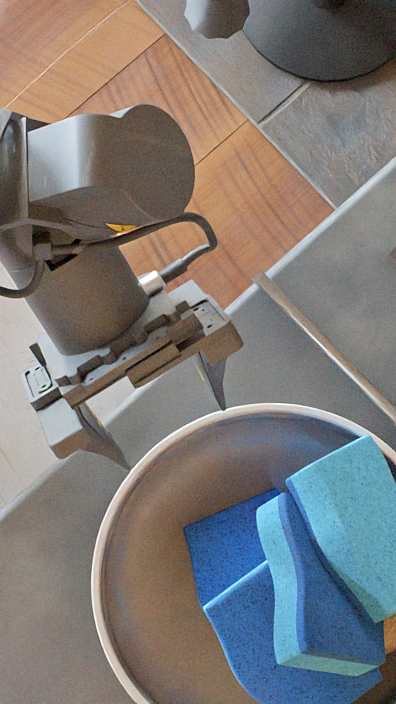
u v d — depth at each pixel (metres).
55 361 0.741
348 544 0.786
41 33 1.688
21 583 0.888
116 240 0.689
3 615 0.886
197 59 1.680
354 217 0.923
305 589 0.783
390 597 0.785
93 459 0.900
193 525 0.859
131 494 0.876
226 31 1.520
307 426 0.886
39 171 0.652
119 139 0.643
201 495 0.891
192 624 0.879
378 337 0.912
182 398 0.905
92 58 1.684
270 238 1.656
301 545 0.798
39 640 0.884
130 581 0.882
